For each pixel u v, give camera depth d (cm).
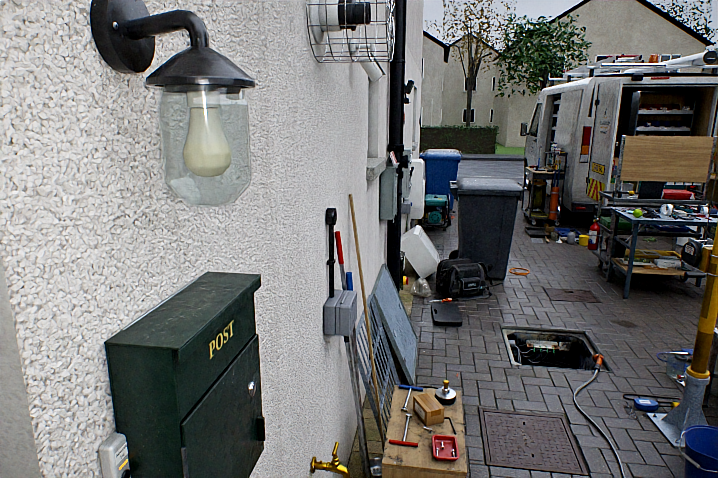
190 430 61.0
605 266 579.3
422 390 235.1
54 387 51.9
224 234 92.4
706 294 258.1
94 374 58.1
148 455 60.9
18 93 46.2
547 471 247.8
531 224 786.5
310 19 146.2
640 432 277.8
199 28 56.5
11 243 46.0
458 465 186.2
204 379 65.3
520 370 344.0
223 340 70.8
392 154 353.8
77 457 55.7
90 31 55.1
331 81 177.8
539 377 335.3
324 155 171.7
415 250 522.6
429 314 438.6
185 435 59.7
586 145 715.6
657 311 448.2
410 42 617.4
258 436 85.5
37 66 48.3
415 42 733.6
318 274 169.5
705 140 492.8
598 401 307.5
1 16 43.9
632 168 509.2
